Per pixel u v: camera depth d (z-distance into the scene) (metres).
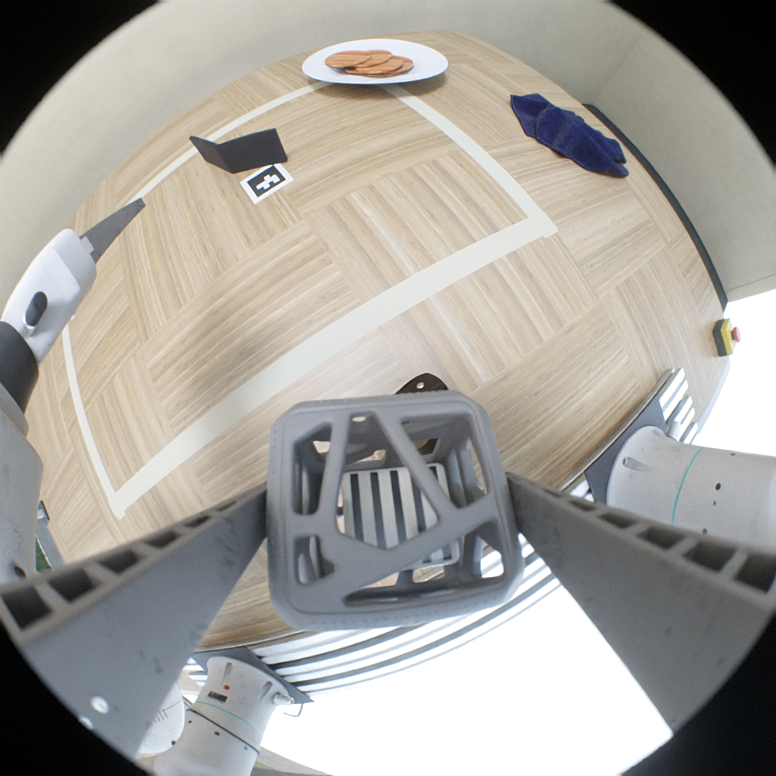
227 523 0.057
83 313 0.368
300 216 0.371
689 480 0.187
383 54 0.329
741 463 0.119
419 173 0.373
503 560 0.067
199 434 0.364
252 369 0.366
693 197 0.976
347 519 0.097
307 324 0.368
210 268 0.369
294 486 0.078
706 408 0.367
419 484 0.079
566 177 0.375
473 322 0.368
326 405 0.091
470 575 0.100
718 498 0.133
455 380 0.367
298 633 0.341
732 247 0.833
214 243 0.370
